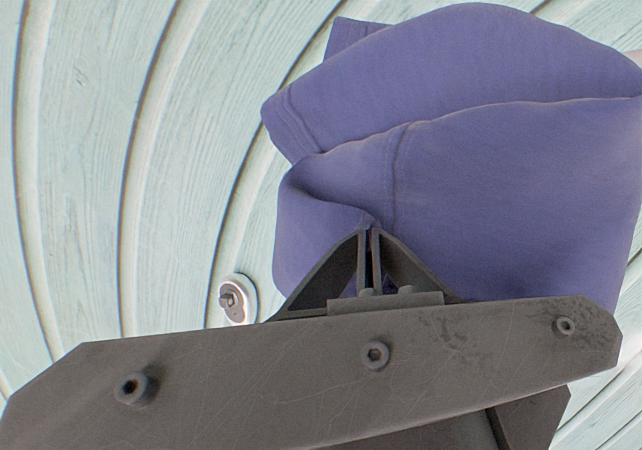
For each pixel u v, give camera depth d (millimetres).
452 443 53
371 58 60
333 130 77
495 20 63
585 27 107
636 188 128
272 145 81
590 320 69
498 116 80
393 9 73
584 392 245
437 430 52
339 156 78
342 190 86
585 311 70
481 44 67
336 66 58
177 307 82
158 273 69
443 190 102
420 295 51
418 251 119
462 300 88
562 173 102
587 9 101
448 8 58
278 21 53
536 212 122
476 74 74
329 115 71
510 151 88
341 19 65
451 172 95
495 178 100
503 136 84
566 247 142
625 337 227
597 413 268
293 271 83
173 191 60
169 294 77
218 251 87
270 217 96
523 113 80
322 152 82
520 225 127
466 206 112
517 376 51
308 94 60
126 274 57
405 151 82
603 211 130
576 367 59
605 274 158
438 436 51
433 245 120
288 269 82
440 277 128
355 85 65
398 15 76
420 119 84
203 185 69
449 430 54
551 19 100
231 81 55
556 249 141
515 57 71
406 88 73
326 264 67
